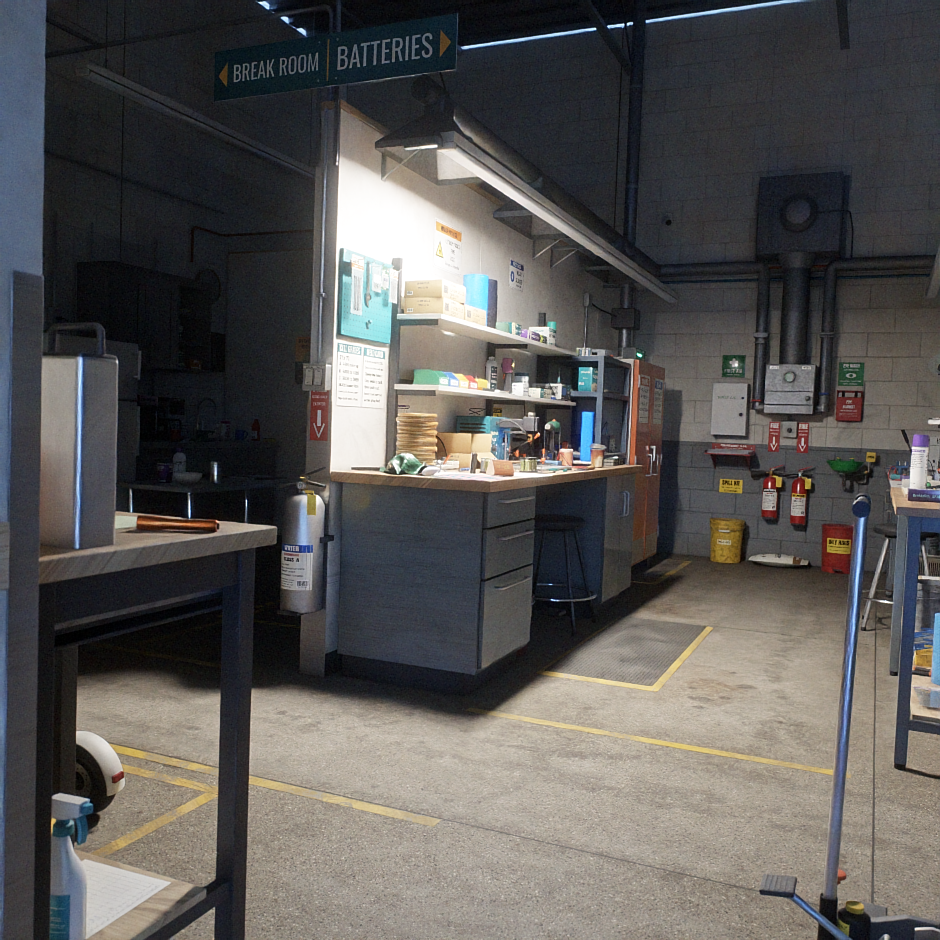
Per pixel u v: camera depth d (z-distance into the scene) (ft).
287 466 26.353
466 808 8.873
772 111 26.657
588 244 19.174
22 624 4.129
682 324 27.871
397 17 28.552
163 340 23.277
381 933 6.648
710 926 6.911
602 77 28.654
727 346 27.355
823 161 26.141
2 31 3.886
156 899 5.697
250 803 8.800
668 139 27.885
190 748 10.191
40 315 4.128
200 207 25.821
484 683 13.161
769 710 12.419
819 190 25.291
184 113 18.789
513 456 18.267
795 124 26.415
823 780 9.950
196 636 15.355
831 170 26.062
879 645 16.616
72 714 6.764
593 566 17.873
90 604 4.870
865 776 10.115
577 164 29.057
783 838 8.474
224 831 6.096
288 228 29.648
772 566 26.220
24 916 4.225
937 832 8.731
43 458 4.871
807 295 25.807
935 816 9.103
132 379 20.855
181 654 14.168
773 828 8.682
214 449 24.000
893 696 13.329
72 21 21.499
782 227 25.707
